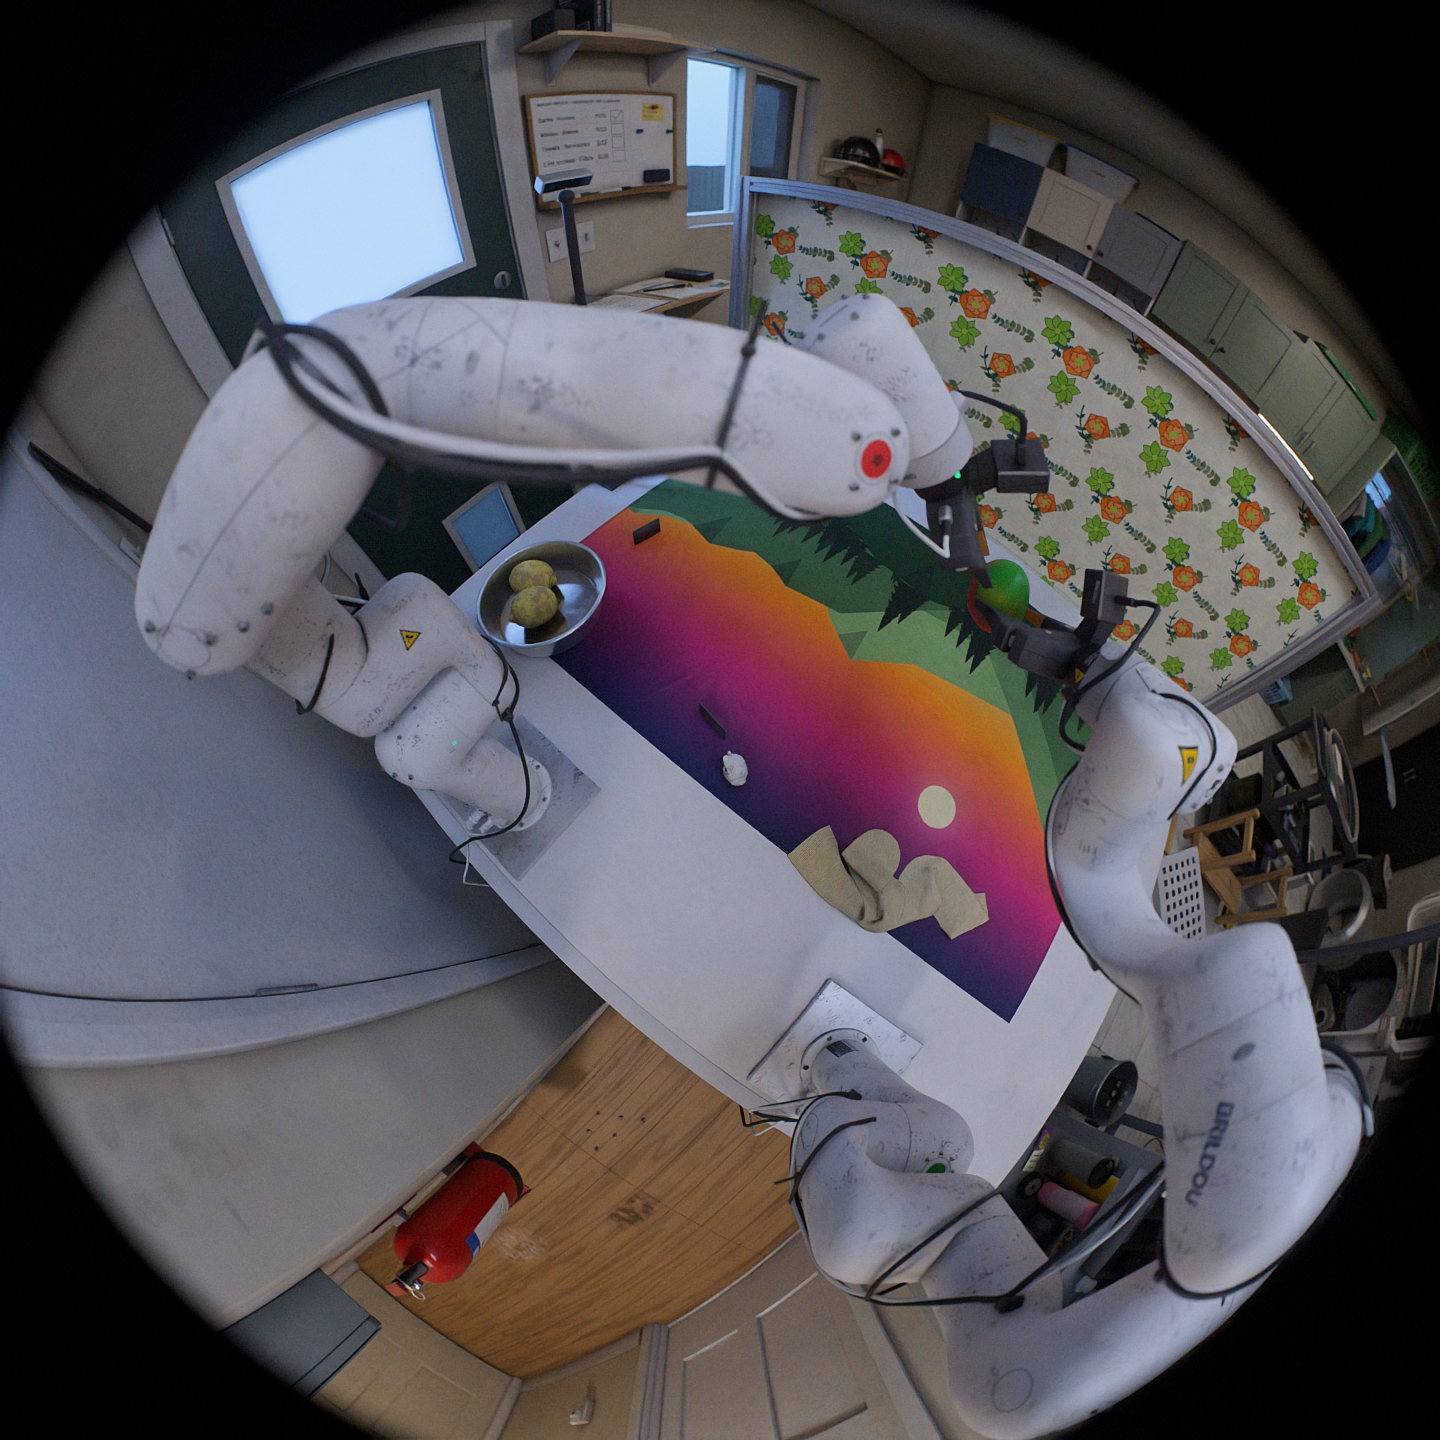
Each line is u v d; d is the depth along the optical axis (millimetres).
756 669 772
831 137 794
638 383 147
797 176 1019
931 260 480
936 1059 548
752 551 870
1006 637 333
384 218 379
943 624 826
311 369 71
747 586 836
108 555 237
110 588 243
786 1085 528
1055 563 840
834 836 673
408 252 515
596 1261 825
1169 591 640
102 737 179
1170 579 621
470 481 1262
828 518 232
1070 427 581
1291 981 59
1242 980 78
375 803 909
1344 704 1201
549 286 902
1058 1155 568
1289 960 66
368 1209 147
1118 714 192
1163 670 769
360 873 615
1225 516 427
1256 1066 51
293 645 218
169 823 251
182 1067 104
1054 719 761
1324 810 1437
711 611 813
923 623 824
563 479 112
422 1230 345
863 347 182
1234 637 550
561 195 321
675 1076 1126
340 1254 186
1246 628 511
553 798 668
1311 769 1515
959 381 675
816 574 854
